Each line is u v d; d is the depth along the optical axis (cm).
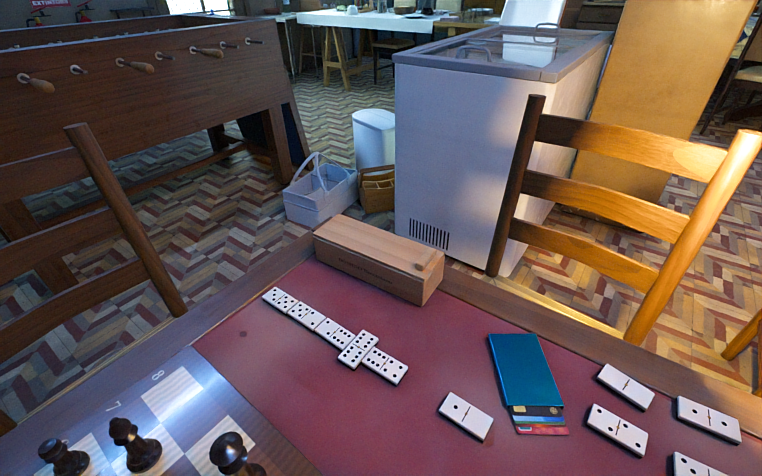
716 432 34.0
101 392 39.1
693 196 211.9
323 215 187.4
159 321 141.9
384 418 36.4
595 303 145.7
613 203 71.3
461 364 41.3
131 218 71.2
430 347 43.2
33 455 32.7
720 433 33.9
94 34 184.5
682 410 35.6
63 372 124.2
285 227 193.0
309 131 309.3
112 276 72.4
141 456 31.1
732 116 310.8
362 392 38.7
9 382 121.5
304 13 390.4
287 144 219.5
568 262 166.2
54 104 127.2
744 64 318.8
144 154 275.1
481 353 42.4
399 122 145.3
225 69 172.7
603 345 42.9
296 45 479.0
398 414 36.7
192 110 166.5
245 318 47.3
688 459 32.1
